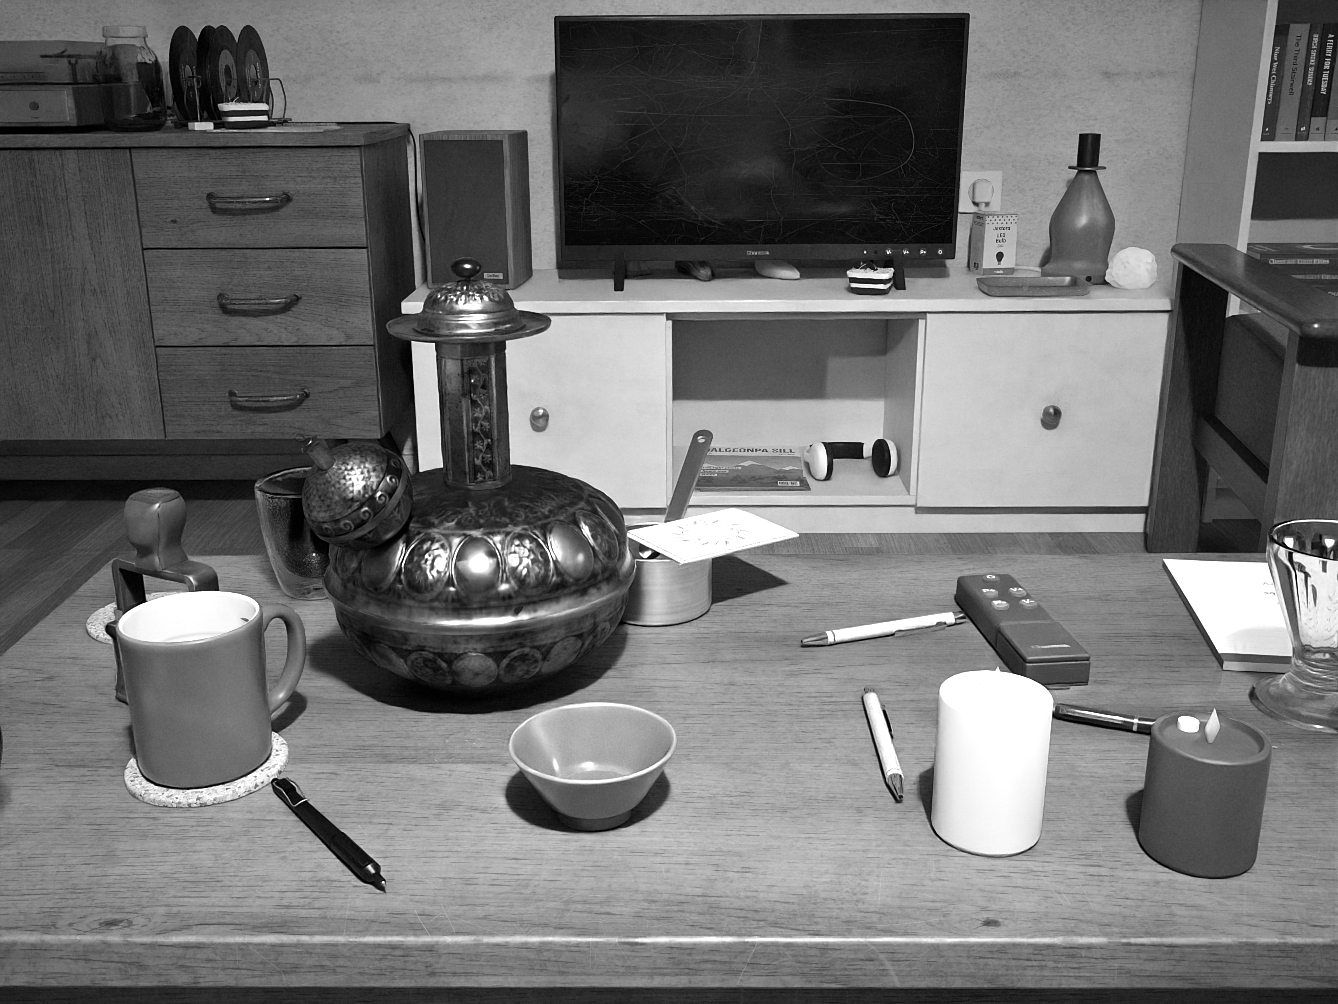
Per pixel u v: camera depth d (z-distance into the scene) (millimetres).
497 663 846
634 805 742
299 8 2600
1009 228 2581
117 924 668
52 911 679
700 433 1148
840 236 2486
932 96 2408
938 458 2446
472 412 871
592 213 2478
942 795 728
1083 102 2638
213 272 2335
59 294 2350
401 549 840
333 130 2323
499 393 879
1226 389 2219
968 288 2458
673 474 2630
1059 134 2657
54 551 2457
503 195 2404
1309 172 2642
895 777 783
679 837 741
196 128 2359
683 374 2780
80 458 2871
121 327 2367
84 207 2303
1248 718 872
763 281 2556
